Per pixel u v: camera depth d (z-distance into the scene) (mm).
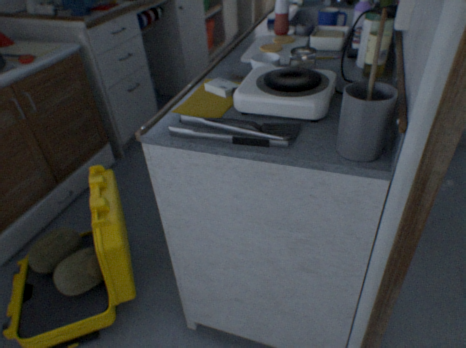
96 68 2084
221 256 1067
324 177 766
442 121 601
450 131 607
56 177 1927
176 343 1377
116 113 2289
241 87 930
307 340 1184
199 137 840
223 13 3997
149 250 1762
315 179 777
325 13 1390
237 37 4646
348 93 731
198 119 884
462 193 1990
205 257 1098
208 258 1096
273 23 1660
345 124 713
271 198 855
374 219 790
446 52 551
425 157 649
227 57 1319
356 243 851
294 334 1189
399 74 823
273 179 817
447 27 531
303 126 874
